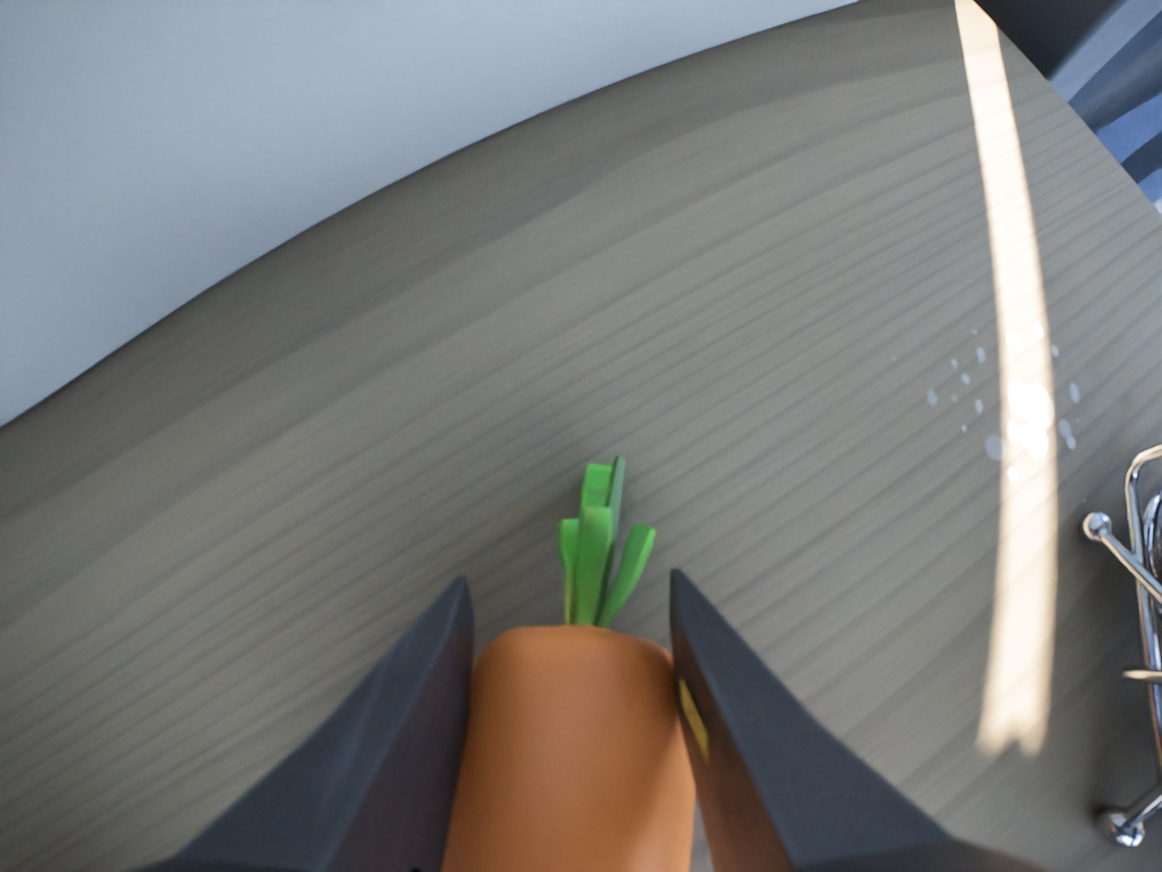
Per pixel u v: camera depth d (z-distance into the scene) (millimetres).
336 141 130
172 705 126
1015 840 126
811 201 160
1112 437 150
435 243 152
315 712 128
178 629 130
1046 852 126
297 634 131
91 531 133
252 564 134
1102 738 132
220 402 142
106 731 123
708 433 145
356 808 64
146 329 145
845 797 63
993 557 142
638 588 137
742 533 140
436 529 138
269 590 133
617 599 117
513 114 155
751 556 139
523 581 136
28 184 93
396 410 143
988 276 159
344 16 103
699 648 89
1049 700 134
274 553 135
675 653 103
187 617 130
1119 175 171
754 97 167
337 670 130
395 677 85
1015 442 148
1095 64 209
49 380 134
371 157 141
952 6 184
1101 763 131
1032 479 146
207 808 121
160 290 135
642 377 147
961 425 148
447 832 92
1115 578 142
